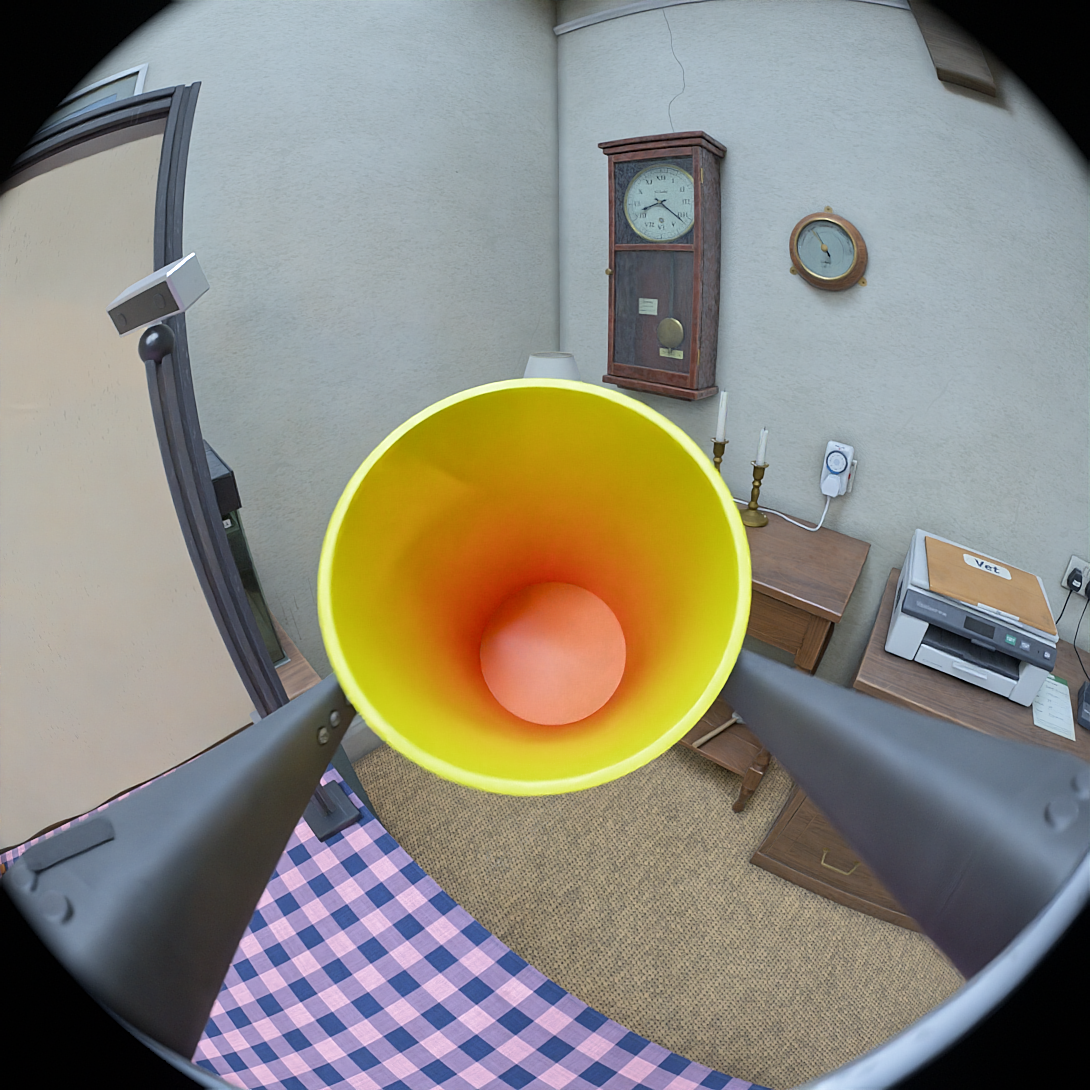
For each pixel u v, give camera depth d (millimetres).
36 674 283
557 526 162
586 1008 264
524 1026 247
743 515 1183
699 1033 631
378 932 323
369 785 1351
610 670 199
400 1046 212
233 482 626
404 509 114
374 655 98
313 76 640
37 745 273
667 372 1210
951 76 360
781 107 770
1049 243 450
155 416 226
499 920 976
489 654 203
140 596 394
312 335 970
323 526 1159
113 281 271
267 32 466
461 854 1159
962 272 679
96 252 240
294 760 59
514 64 981
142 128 200
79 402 287
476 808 1306
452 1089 175
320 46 593
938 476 910
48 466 272
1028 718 538
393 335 1130
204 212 651
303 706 70
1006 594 642
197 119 508
